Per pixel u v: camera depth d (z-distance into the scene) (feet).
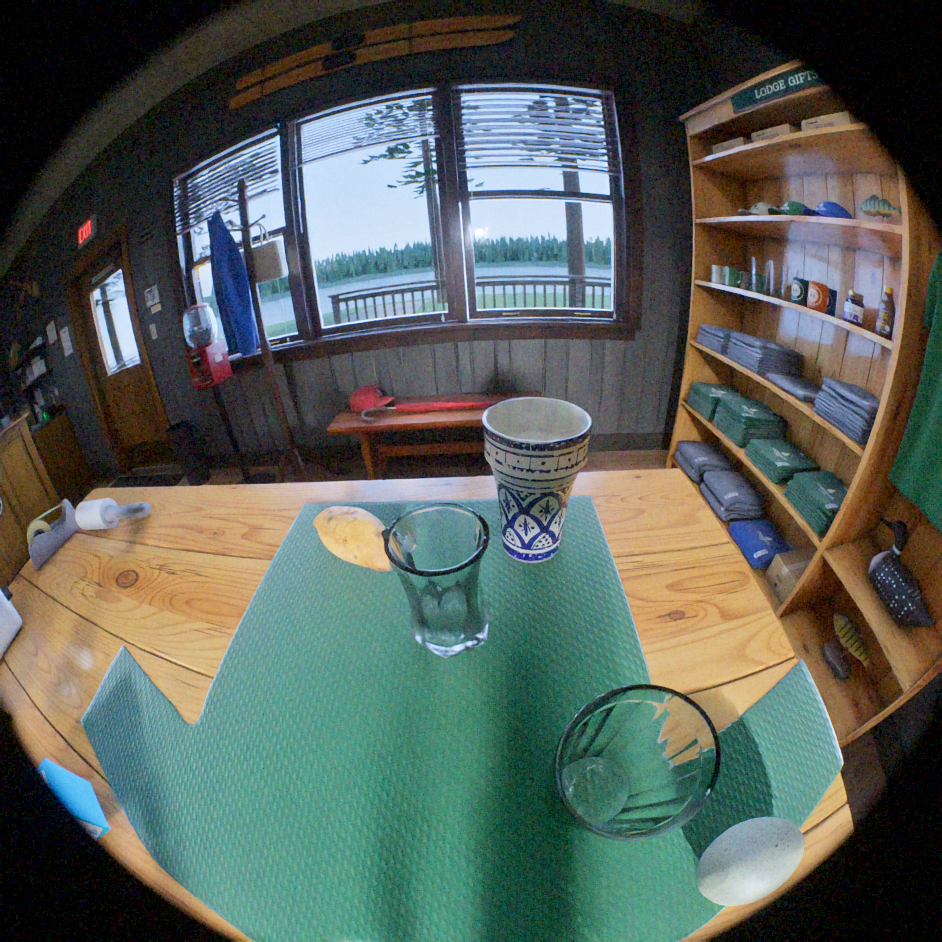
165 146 3.384
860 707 1.546
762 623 0.753
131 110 2.146
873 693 1.563
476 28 2.710
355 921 0.241
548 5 2.232
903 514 1.776
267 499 1.483
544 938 0.212
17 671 0.406
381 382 6.670
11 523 3.568
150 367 6.273
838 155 1.151
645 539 1.130
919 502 1.230
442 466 7.203
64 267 4.279
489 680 0.765
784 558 3.262
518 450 0.840
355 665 0.807
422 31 2.749
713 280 4.286
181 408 6.958
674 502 1.279
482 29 2.760
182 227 4.624
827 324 2.771
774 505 4.360
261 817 0.419
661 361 6.189
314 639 0.871
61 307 4.927
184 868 0.222
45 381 6.154
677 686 0.675
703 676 0.677
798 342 3.446
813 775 0.321
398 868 0.369
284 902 0.244
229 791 0.453
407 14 2.459
